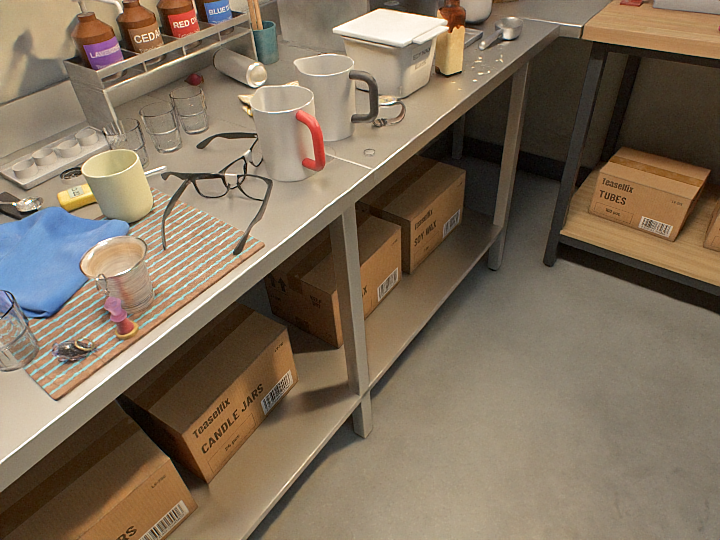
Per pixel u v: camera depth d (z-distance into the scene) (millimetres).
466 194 2412
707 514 1296
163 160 983
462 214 1927
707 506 1310
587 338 1735
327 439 1283
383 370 1420
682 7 1430
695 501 1321
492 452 1454
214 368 1180
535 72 2230
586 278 1948
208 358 1203
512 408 1555
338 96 939
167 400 1122
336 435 1524
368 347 1480
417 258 1693
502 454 1448
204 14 1160
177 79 1284
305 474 1440
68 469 1015
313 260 1442
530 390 1598
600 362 1659
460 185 1752
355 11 1257
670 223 1757
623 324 1771
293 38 1426
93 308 684
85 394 586
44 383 596
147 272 667
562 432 1486
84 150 1025
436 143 2595
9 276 713
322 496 1391
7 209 864
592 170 2156
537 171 2484
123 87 1180
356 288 1121
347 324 1188
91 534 939
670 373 1612
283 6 1383
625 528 1284
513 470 1412
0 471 531
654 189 1730
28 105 1036
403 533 1307
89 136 1032
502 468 1418
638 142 2137
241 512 1151
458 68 1189
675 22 1372
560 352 1699
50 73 1064
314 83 921
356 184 880
